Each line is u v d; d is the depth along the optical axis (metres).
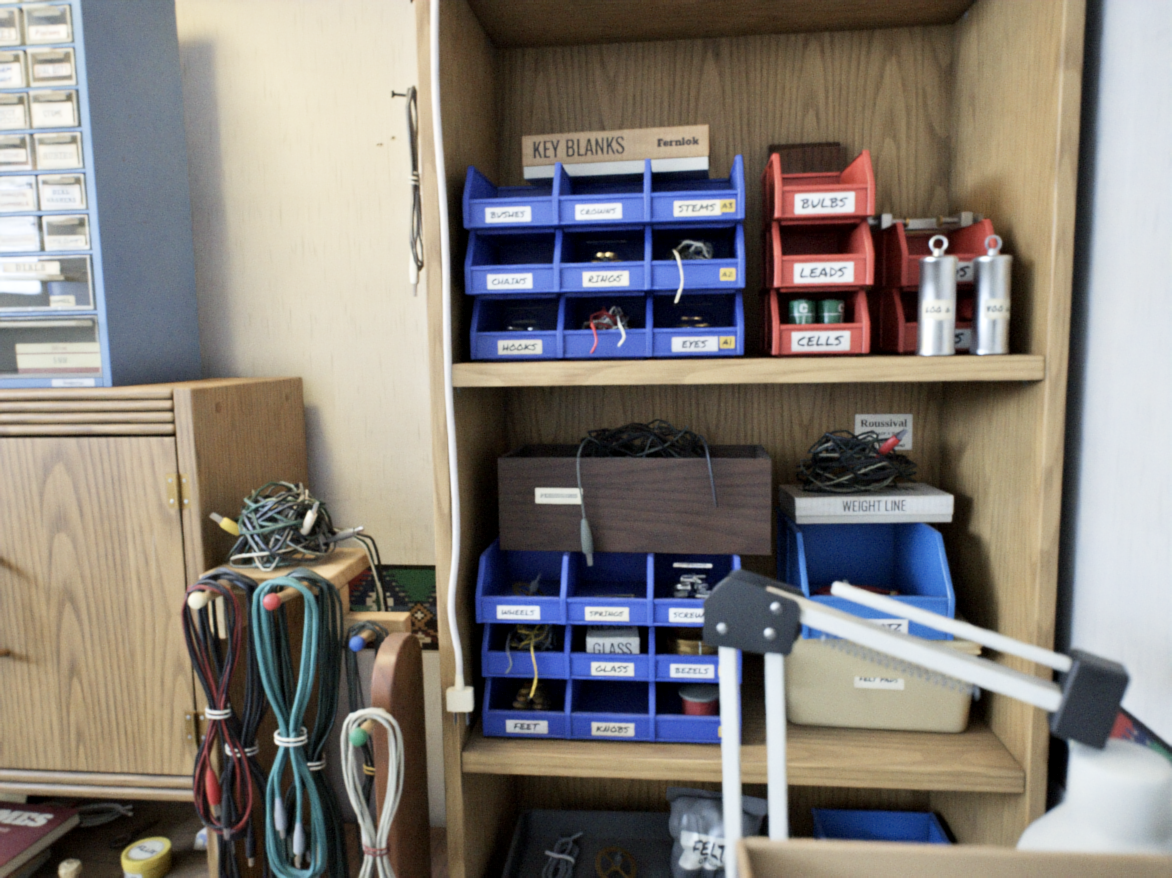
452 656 0.850
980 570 0.924
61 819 1.076
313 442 1.190
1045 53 0.757
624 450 0.944
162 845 1.077
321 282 1.162
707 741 0.867
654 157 0.885
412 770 0.851
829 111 1.027
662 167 0.886
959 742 0.868
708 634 0.575
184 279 1.056
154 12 0.998
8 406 0.907
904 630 0.856
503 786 1.081
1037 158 0.775
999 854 0.395
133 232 0.957
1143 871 0.390
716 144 1.046
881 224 0.888
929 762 0.828
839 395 1.066
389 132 1.127
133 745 0.941
